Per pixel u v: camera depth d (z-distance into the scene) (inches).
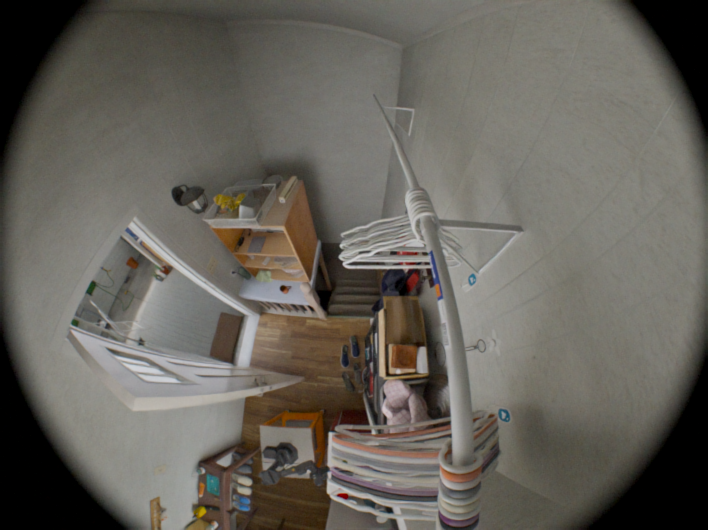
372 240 19.94
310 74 54.63
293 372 73.23
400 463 6.92
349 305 104.32
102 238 16.53
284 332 85.79
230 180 63.34
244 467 34.80
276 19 33.99
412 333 29.65
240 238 62.16
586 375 4.94
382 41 43.62
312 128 75.08
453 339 8.69
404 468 6.52
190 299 91.56
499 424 11.00
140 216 26.25
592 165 5.81
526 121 10.94
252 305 83.08
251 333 83.47
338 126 74.73
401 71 52.20
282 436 36.69
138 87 15.94
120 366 10.54
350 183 102.12
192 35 21.80
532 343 10.79
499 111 14.16
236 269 71.00
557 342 8.27
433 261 12.03
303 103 64.88
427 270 38.36
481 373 16.80
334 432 37.40
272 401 62.98
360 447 8.53
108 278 74.38
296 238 58.26
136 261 102.31
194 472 18.27
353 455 8.28
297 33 40.17
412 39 33.71
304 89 59.74
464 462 4.44
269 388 38.46
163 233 34.04
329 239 145.78
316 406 63.66
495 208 17.76
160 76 20.12
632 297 3.29
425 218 14.34
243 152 69.23
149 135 24.15
